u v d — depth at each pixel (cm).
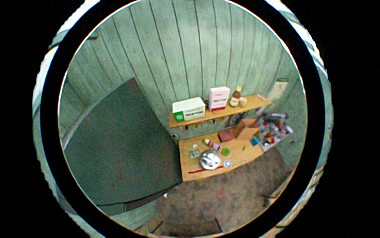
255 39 22.5
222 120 71.1
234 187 95.9
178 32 25.2
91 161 8.9
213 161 57.1
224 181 111.7
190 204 91.9
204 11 15.7
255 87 54.6
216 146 88.8
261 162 107.7
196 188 114.9
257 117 98.7
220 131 111.6
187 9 15.2
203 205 86.0
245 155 74.5
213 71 43.7
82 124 9.0
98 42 15.5
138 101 38.7
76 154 5.6
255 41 23.7
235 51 32.4
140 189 20.7
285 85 48.8
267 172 84.9
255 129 67.1
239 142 90.0
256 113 91.8
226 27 21.6
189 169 81.4
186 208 86.4
